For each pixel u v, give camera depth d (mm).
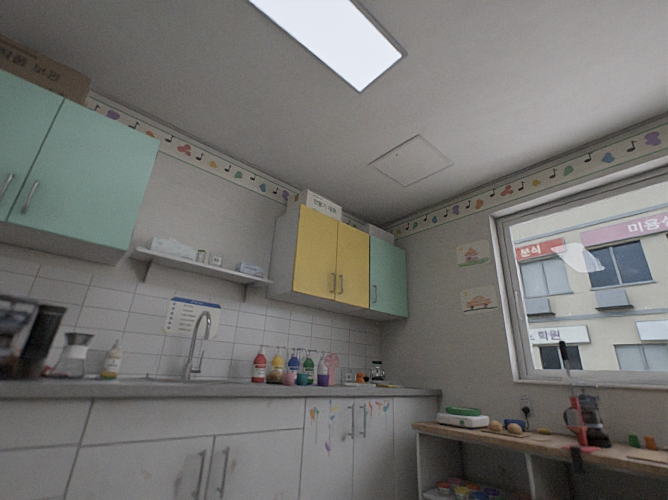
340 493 1582
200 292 1921
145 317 1688
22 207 1220
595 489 1574
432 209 2837
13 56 1355
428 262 2713
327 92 1746
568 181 2064
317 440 1570
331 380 2048
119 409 1091
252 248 2235
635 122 1842
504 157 2182
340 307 2385
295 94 1769
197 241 1987
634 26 1355
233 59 1587
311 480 1496
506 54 1497
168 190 1946
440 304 2518
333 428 1649
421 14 1350
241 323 2034
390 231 3155
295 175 2496
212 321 1914
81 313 1517
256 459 1353
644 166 1823
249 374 1986
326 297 2129
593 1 1274
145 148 1582
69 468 976
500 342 2107
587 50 1461
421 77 1632
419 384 2464
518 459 1843
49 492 937
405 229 3012
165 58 1599
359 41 1449
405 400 2071
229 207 2195
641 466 1139
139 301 1688
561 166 2121
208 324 1644
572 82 1619
